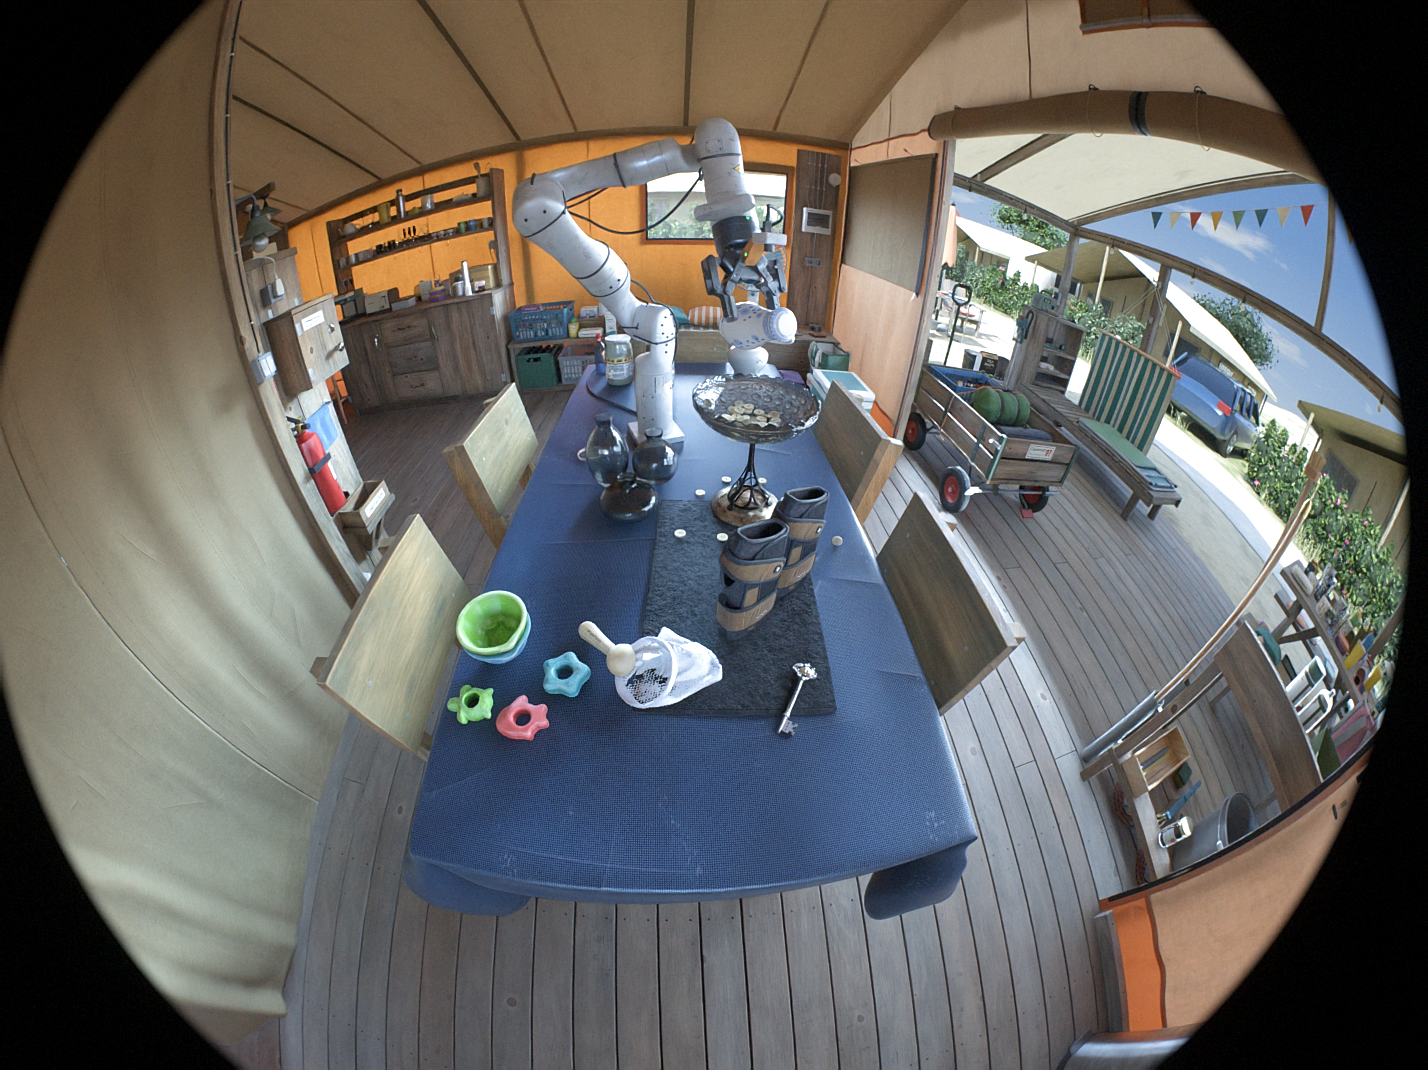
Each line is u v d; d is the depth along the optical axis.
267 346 0.859
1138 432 2.341
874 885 0.577
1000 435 1.721
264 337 0.835
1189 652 1.243
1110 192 1.815
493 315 2.787
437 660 0.691
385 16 0.655
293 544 0.980
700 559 0.780
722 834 0.422
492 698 0.536
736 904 0.847
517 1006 0.550
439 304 2.645
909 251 1.988
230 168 0.382
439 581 0.749
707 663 0.598
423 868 0.385
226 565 0.693
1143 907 0.398
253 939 0.297
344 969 0.462
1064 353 3.107
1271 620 1.187
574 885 0.362
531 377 3.191
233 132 0.761
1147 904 0.391
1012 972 0.517
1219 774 0.682
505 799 0.437
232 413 0.695
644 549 0.804
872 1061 0.410
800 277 3.144
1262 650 0.366
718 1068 0.449
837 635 0.654
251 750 0.654
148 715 0.335
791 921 0.799
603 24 1.197
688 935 0.776
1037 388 3.227
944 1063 0.339
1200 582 1.625
